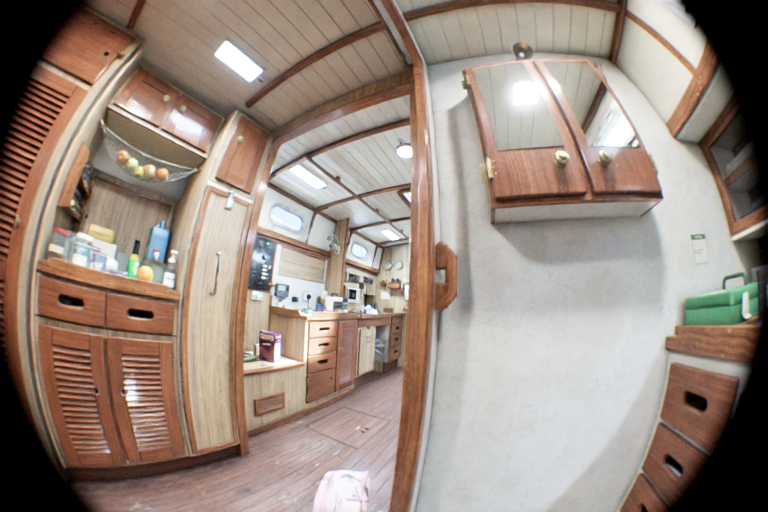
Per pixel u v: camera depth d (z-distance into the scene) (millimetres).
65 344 211
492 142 445
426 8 492
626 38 232
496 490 332
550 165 373
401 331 3203
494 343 467
